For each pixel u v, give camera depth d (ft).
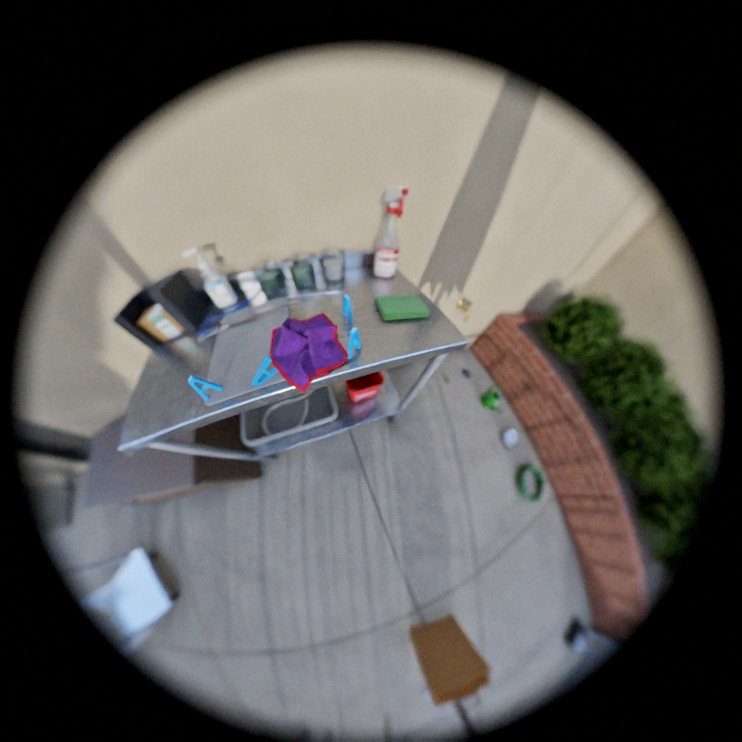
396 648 1.491
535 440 3.542
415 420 3.813
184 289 0.935
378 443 3.512
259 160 0.529
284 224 1.043
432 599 2.022
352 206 1.085
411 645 1.517
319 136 0.505
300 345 0.995
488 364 4.626
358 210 1.133
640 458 1.314
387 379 3.194
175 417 0.746
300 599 1.928
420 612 1.897
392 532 2.686
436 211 1.262
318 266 1.515
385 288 1.488
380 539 2.615
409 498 3.009
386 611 1.915
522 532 2.589
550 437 3.087
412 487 3.114
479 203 1.180
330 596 2.020
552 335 3.216
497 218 1.360
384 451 3.438
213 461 1.836
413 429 3.707
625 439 1.789
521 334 3.376
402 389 4.186
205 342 1.048
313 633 1.590
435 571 2.309
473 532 2.665
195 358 0.968
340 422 2.732
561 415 2.738
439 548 2.534
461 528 2.716
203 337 1.042
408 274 2.021
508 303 3.383
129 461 1.256
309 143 0.534
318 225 1.161
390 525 2.750
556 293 3.500
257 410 2.652
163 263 0.762
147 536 1.789
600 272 2.683
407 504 2.952
